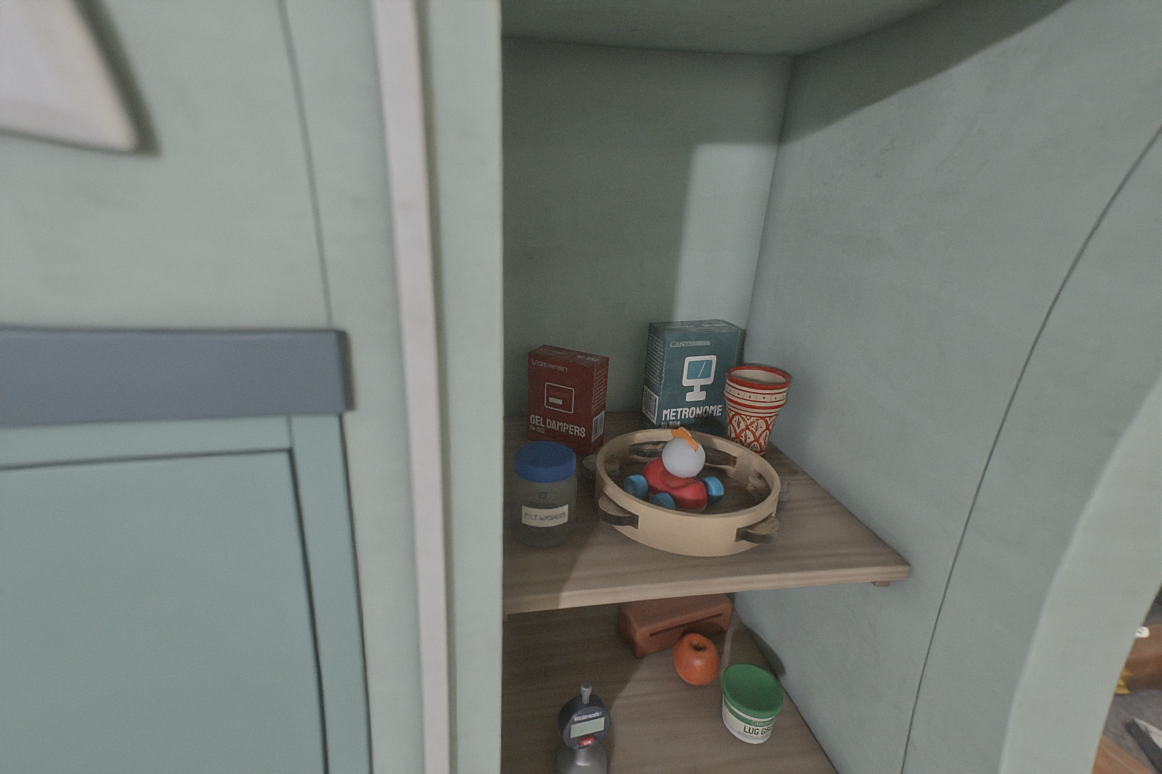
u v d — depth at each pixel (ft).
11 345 0.947
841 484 2.344
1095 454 1.504
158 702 1.248
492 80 0.944
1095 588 1.625
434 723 1.371
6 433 1.008
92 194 0.917
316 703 1.328
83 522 1.086
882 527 2.138
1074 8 1.611
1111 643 1.698
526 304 2.781
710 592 1.900
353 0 0.880
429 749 1.396
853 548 2.074
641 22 1.989
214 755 1.321
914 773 2.120
